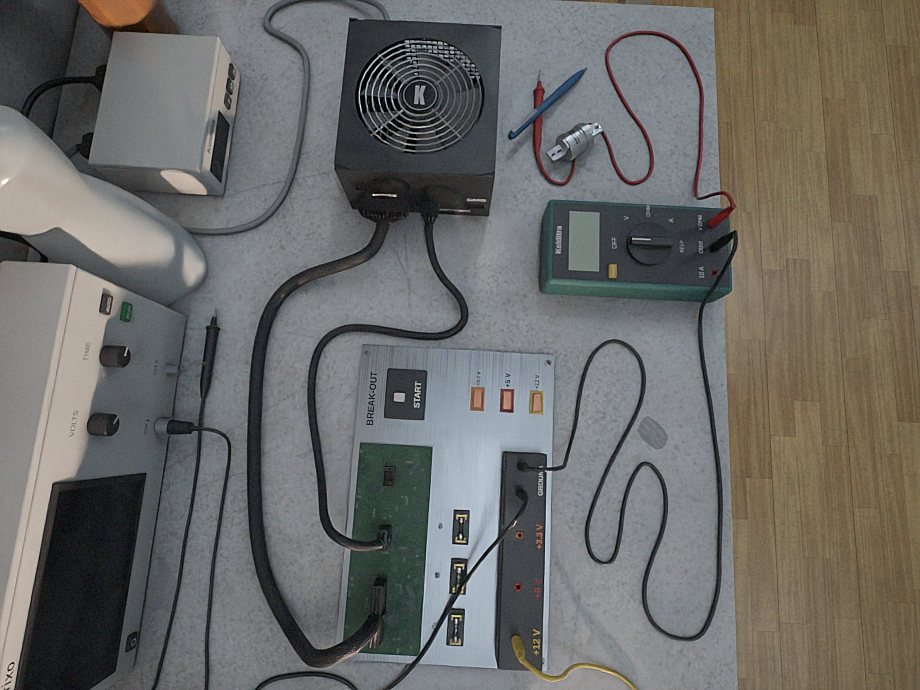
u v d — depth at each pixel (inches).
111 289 16.10
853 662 46.90
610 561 19.12
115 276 17.30
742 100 56.73
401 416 19.38
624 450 19.96
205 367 20.06
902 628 47.41
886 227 54.21
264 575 18.66
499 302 20.97
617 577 19.15
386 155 18.40
